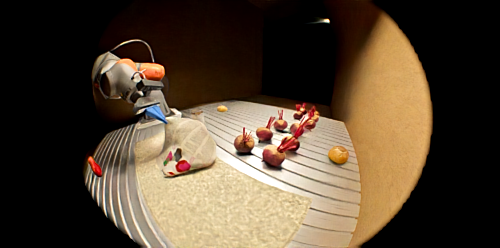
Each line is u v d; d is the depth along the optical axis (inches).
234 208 5.68
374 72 14.53
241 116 28.33
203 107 37.99
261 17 212.24
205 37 142.01
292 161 12.04
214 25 137.88
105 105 44.92
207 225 3.60
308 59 211.71
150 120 18.99
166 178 7.28
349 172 7.82
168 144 10.16
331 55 166.39
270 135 15.26
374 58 11.73
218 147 14.50
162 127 19.41
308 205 5.35
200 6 83.17
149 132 16.35
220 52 184.33
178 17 74.98
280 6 156.31
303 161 11.52
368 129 18.85
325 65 189.48
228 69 218.73
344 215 2.78
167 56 109.89
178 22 83.30
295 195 6.75
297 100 266.75
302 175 9.38
